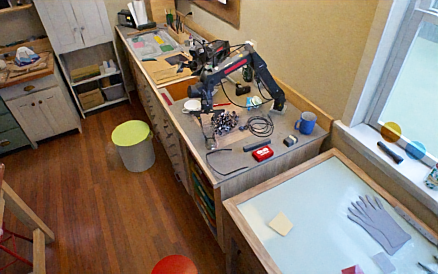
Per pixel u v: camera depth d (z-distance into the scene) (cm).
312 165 124.7
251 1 160.6
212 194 151.1
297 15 129.8
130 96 335.2
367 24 97.2
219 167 120.8
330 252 92.8
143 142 219.3
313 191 114.1
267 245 96.4
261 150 124.3
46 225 196.1
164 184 226.1
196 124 144.9
